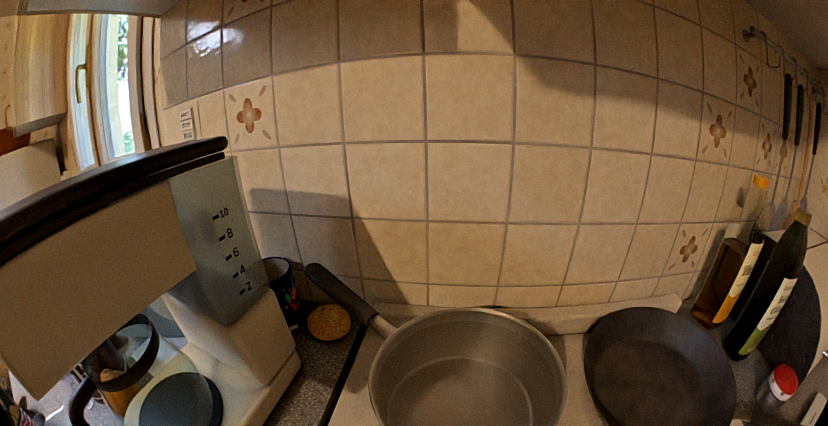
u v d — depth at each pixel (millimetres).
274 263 422
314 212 385
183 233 158
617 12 218
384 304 403
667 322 273
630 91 252
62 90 411
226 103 345
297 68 312
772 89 154
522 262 360
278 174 372
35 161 402
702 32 184
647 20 210
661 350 255
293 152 356
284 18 287
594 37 239
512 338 286
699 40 191
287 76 318
